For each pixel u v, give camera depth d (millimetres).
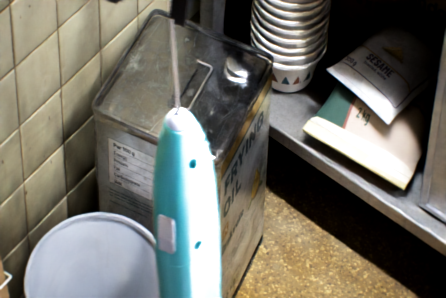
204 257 647
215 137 2146
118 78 2224
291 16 2365
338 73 2377
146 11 2350
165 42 2283
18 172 2198
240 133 2178
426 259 2477
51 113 2217
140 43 2279
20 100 2129
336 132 2387
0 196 2180
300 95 2494
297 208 2545
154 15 2328
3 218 2210
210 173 630
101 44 2267
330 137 2380
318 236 2504
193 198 619
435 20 2495
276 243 2490
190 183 614
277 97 2489
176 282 645
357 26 2619
